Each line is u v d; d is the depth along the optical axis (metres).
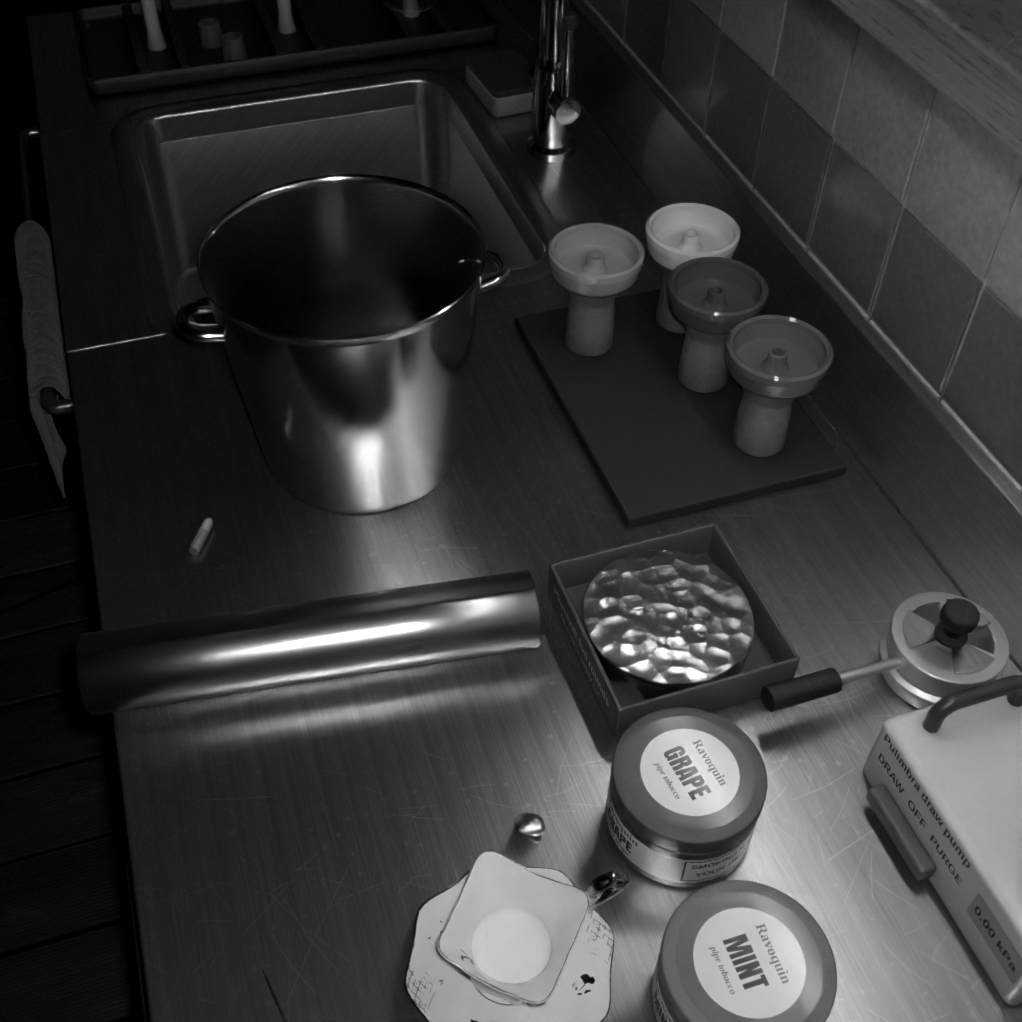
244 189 1.409
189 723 0.764
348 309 0.947
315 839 0.709
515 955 0.637
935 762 0.681
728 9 1.011
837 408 0.959
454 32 1.419
